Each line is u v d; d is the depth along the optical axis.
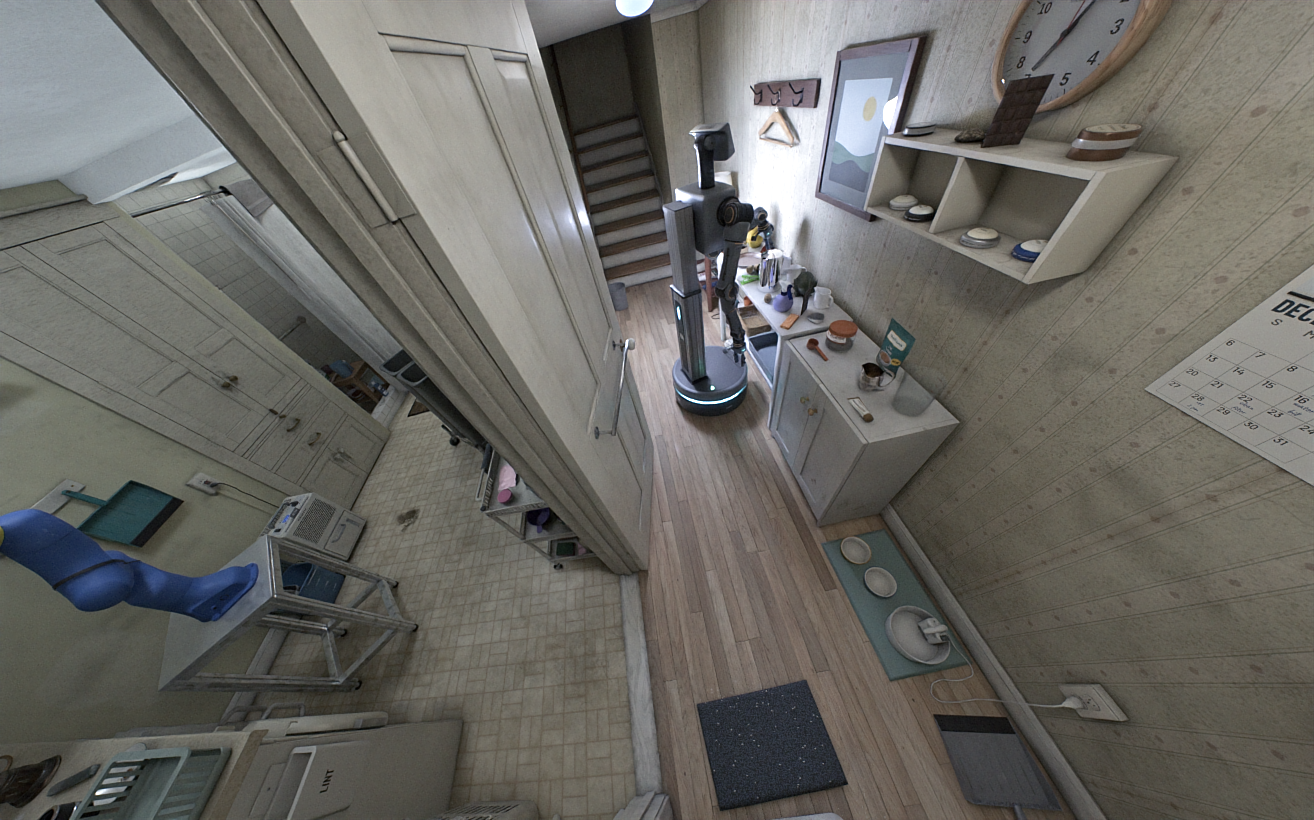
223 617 1.067
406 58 0.391
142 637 1.276
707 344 2.780
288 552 1.365
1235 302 0.459
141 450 1.404
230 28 0.265
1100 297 0.619
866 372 1.178
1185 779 0.612
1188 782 0.608
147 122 1.114
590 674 1.378
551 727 1.275
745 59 1.780
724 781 1.062
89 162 1.258
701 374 2.106
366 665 1.584
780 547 1.568
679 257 1.531
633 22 2.844
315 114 0.316
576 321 0.924
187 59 0.275
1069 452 0.733
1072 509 0.748
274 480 1.909
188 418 1.579
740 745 1.119
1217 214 0.457
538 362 0.680
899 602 1.302
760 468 1.886
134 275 1.483
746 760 1.088
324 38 0.284
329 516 1.966
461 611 1.683
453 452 2.554
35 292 1.188
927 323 1.065
